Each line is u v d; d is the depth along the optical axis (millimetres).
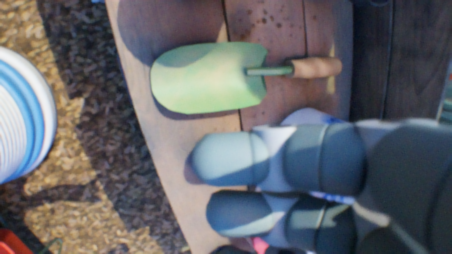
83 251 1182
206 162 83
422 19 244
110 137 1045
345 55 365
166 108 258
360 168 58
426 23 241
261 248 342
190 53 230
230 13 249
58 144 932
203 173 84
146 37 219
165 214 1362
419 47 263
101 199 1127
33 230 992
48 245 961
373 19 315
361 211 72
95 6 808
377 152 51
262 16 268
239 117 316
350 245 69
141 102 242
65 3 746
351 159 60
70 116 920
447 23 216
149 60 230
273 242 95
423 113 289
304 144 72
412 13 254
